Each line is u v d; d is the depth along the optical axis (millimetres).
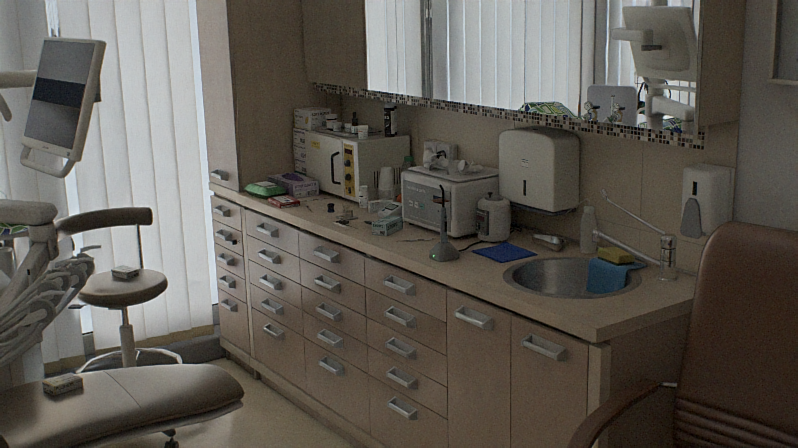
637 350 2586
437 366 3133
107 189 4246
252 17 4074
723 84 2592
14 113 3947
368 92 3919
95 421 2752
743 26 2595
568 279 3083
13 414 2800
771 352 2384
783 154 2569
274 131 4239
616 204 2829
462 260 3097
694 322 2535
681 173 2855
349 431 3695
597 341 2477
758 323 2408
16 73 2952
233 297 4438
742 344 2437
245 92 4122
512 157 3287
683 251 2897
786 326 2356
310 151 4137
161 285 3764
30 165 2814
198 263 4560
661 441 2729
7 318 2079
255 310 4257
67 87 2717
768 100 2580
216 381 3097
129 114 4235
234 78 4081
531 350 2724
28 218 2704
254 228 4125
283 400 4208
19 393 2937
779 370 2365
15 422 2751
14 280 2546
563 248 3202
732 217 2731
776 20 2482
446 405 3127
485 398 2944
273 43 4154
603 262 3011
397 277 3243
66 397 2884
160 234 4432
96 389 2949
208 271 4585
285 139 4279
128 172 4263
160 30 4231
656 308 2603
